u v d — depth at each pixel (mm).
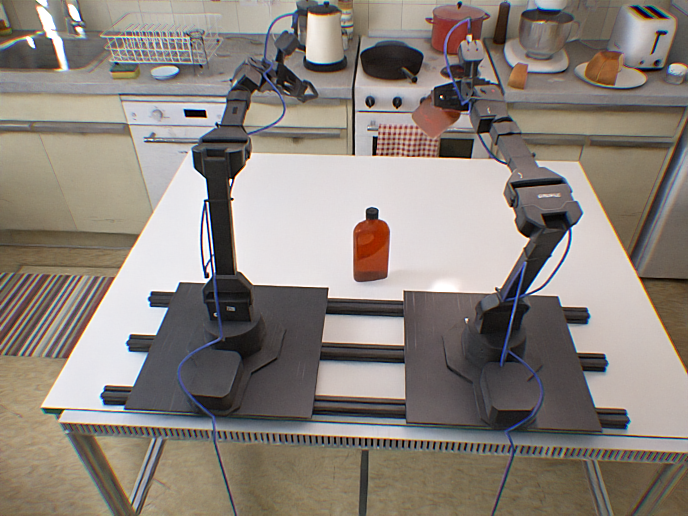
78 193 2504
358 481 1834
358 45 2482
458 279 1455
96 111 2238
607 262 1508
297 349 1222
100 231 2640
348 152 2293
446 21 2245
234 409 1092
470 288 1428
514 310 922
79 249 2786
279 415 1091
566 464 1880
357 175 1859
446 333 1246
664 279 2607
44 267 2678
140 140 2298
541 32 2087
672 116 2113
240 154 1041
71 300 2492
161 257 1526
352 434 1103
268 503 1777
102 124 2262
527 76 2165
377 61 2249
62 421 1126
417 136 2113
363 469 1866
